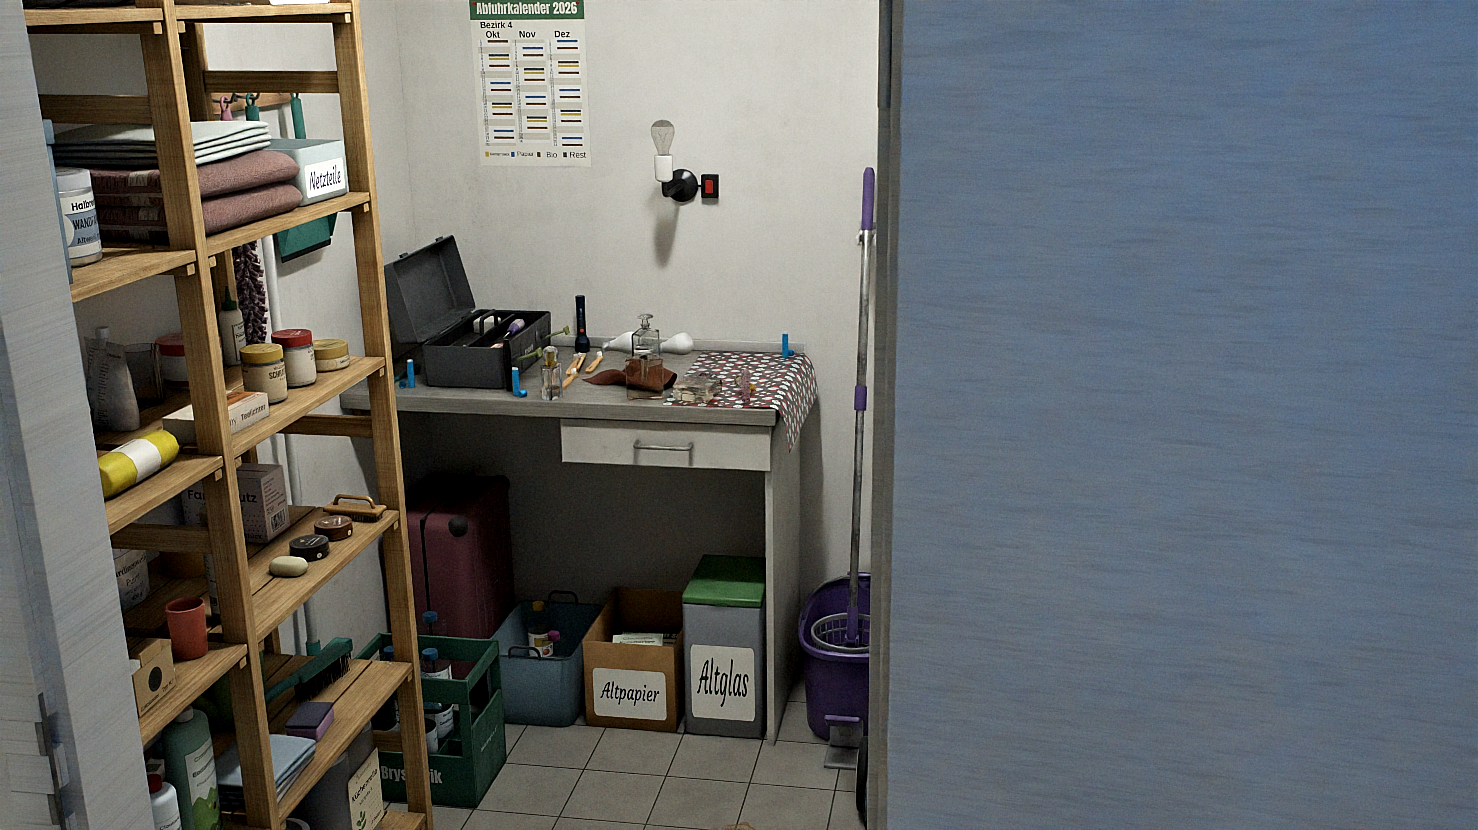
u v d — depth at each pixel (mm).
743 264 3645
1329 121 970
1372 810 1104
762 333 3692
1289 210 994
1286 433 1039
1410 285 986
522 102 3616
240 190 2291
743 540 3878
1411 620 1053
